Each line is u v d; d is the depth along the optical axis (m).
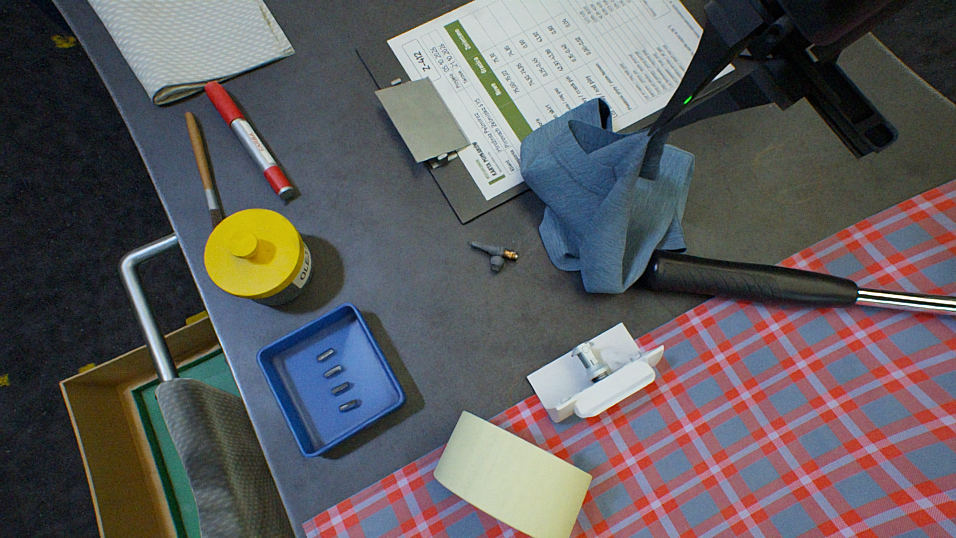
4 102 1.473
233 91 0.520
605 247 0.410
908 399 0.440
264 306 0.459
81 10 0.539
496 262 0.459
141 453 1.224
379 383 0.438
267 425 0.431
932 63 1.530
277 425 0.431
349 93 0.521
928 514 0.419
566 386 0.437
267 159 0.482
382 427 0.431
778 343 0.452
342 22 0.545
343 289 0.464
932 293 0.465
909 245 0.477
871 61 0.533
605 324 0.458
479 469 0.328
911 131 0.511
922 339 0.454
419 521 0.409
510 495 0.317
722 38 0.290
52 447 1.234
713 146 0.508
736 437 0.429
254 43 0.530
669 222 0.461
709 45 0.301
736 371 0.444
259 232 0.422
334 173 0.496
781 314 0.459
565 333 0.455
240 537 0.449
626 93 0.519
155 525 1.173
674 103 0.333
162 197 0.488
